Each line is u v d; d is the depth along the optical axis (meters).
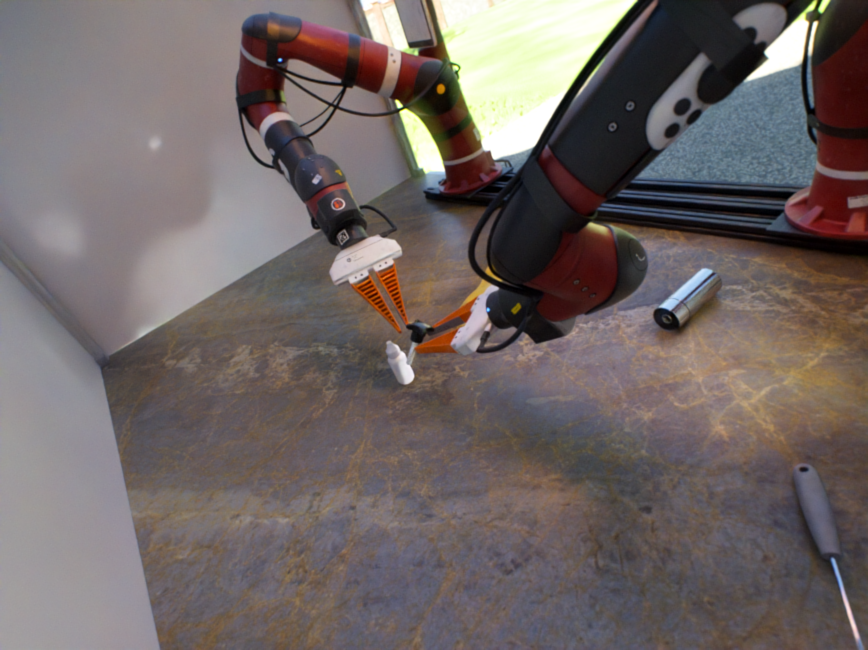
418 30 1.285
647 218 1.026
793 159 2.833
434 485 0.685
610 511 0.570
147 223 1.445
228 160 1.524
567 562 0.540
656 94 0.355
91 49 1.258
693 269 0.875
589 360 0.780
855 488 0.502
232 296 1.538
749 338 0.706
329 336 1.125
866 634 0.410
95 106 1.296
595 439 0.656
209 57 1.415
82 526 0.663
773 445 0.567
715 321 0.755
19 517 0.546
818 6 0.626
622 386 0.714
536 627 0.499
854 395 0.583
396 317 1.092
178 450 0.963
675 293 0.770
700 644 0.443
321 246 1.631
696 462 0.582
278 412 0.952
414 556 0.608
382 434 0.804
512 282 0.501
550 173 0.418
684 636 0.451
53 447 0.755
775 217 0.897
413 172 1.907
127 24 1.285
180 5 1.340
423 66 1.141
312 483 0.768
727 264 0.854
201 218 1.527
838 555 0.443
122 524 0.789
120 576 0.662
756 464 0.556
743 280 0.808
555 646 0.479
